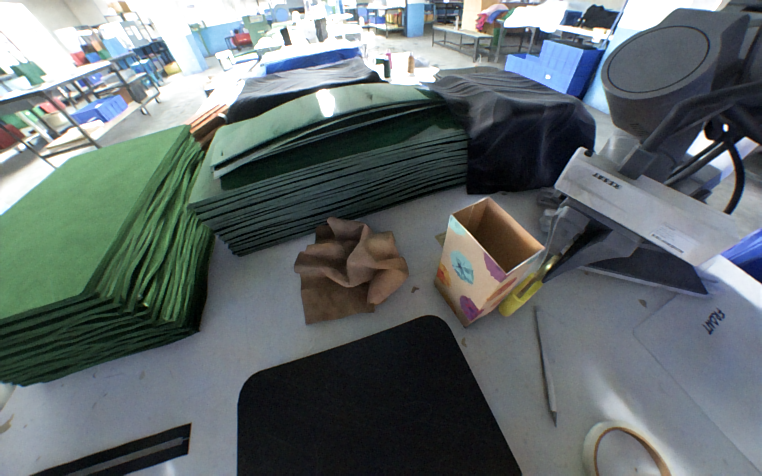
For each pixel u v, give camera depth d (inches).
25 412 8.99
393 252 12.93
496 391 9.62
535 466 7.65
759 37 3.59
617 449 7.65
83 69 89.62
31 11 173.04
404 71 44.05
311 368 9.54
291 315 12.68
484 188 18.82
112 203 10.26
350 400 8.65
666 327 10.51
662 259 11.85
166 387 10.02
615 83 5.13
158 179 12.24
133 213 9.91
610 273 12.65
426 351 9.86
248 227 14.10
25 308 6.37
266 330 12.09
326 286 13.59
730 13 3.61
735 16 3.53
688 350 9.63
